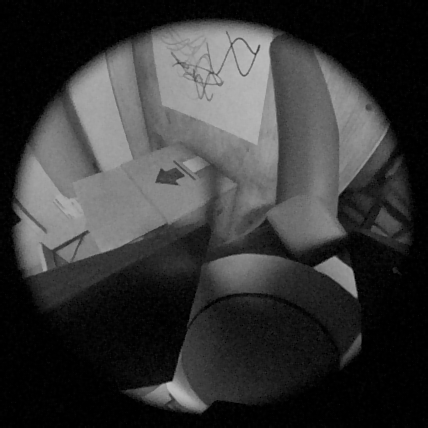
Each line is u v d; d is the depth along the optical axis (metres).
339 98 0.166
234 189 0.386
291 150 0.088
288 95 0.091
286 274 0.073
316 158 0.080
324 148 0.080
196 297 0.086
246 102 0.263
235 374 0.073
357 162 0.187
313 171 0.080
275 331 0.070
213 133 0.364
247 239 0.129
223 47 0.234
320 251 0.076
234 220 0.480
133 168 0.409
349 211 0.932
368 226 0.554
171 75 0.364
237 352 0.074
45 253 0.625
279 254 0.086
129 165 0.416
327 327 0.065
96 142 0.564
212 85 0.295
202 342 0.081
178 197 0.356
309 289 0.069
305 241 0.079
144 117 0.600
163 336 0.054
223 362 0.076
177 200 0.350
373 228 0.860
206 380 0.078
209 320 0.081
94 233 0.283
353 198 1.003
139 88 0.515
